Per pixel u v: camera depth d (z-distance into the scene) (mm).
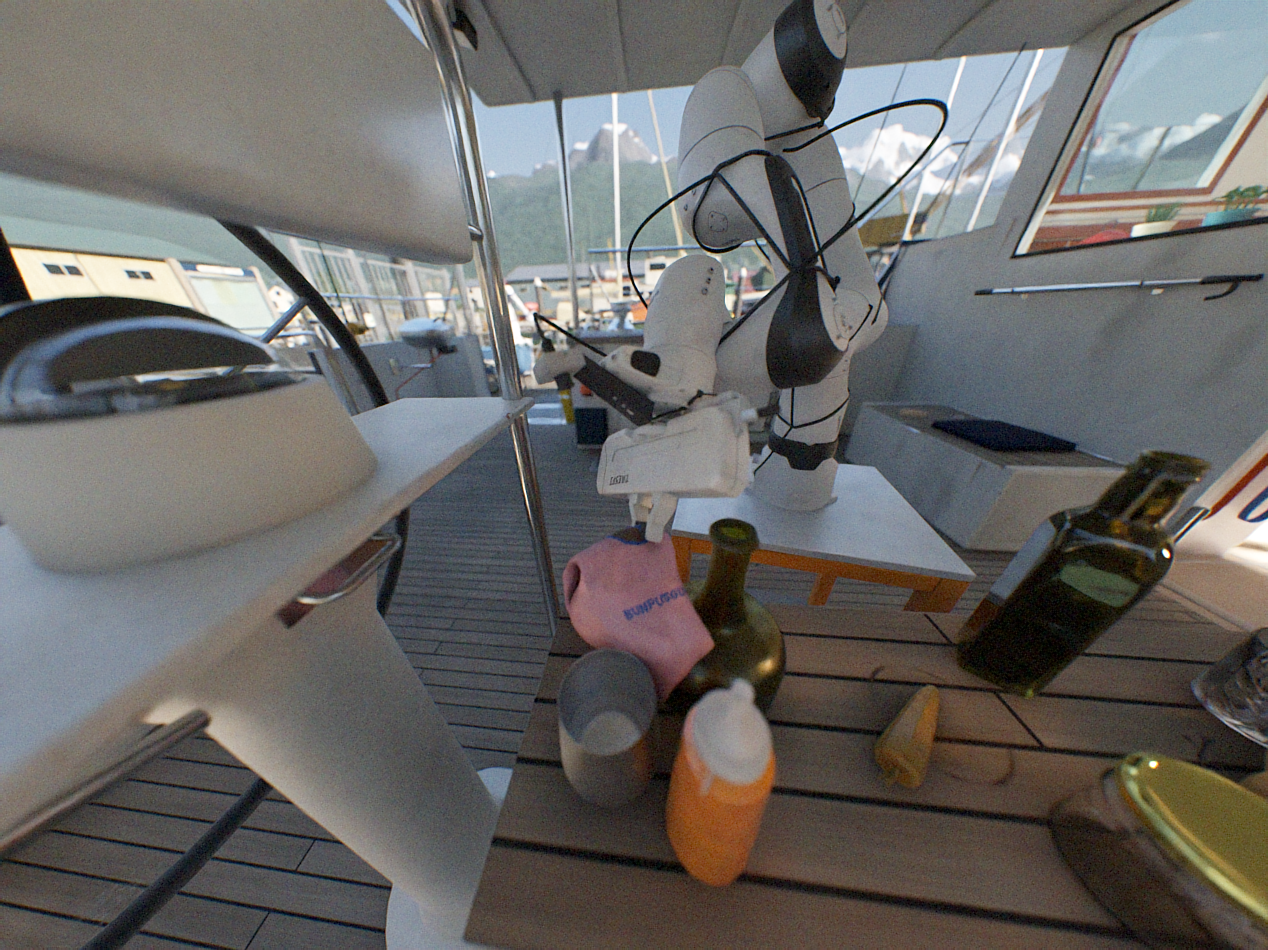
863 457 2345
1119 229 1906
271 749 300
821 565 539
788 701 334
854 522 592
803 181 465
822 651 381
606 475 386
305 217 181
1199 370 1234
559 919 218
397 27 234
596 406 2649
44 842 772
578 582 329
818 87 388
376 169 220
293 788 334
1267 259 1100
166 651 123
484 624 1279
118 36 113
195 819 800
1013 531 1522
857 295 479
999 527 1519
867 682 348
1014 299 1873
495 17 1387
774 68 386
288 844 757
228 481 178
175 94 127
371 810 389
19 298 890
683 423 285
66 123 104
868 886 227
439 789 470
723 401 270
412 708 416
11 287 871
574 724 299
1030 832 247
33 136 100
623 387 300
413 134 252
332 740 328
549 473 2472
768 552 557
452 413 415
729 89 366
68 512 153
